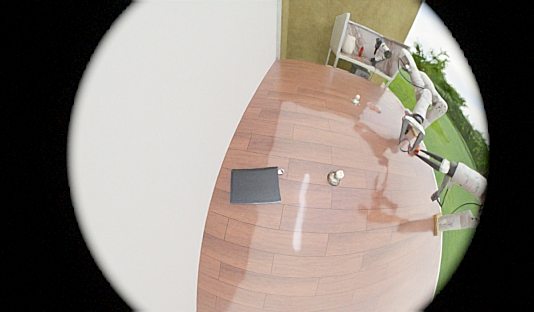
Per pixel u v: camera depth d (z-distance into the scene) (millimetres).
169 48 80
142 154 94
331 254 235
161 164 133
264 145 394
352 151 391
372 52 1359
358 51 1499
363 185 330
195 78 166
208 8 88
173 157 160
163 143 133
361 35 1160
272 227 278
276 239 263
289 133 419
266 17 343
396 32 744
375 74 1904
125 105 53
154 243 92
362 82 716
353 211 292
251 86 476
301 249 248
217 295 155
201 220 252
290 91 547
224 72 254
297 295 174
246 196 296
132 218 65
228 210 294
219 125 308
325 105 505
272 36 539
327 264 221
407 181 326
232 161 364
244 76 379
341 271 204
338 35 1038
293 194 322
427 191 288
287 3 1017
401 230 233
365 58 1476
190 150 207
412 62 234
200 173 251
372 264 196
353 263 211
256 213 295
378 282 152
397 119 527
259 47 417
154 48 57
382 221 265
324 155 381
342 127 444
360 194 316
